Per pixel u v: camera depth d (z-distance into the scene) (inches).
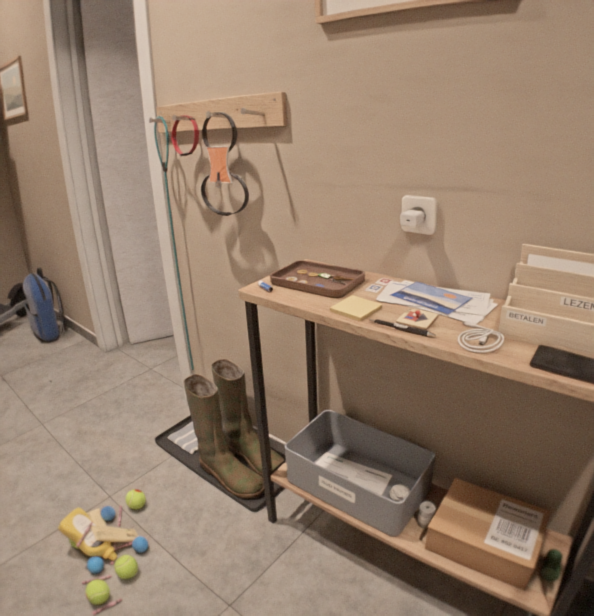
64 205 88.29
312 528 49.79
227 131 51.38
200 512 52.80
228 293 59.70
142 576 43.60
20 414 72.46
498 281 35.69
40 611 38.34
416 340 30.35
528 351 27.56
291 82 43.62
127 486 57.07
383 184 40.36
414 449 44.41
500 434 39.06
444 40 32.84
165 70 55.64
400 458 46.01
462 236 36.77
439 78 34.10
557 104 28.90
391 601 39.65
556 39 27.53
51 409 74.12
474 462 41.74
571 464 34.89
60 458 62.11
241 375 60.42
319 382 53.15
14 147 101.27
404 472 46.18
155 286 95.51
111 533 46.27
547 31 27.75
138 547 45.90
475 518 35.98
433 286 38.58
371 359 46.96
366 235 43.13
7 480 56.97
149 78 57.33
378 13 35.08
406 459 45.49
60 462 61.27
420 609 38.36
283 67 43.70
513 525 34.54
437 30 32.93
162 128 58.14
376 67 37.35
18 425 69.45
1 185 108.76
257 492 54.42
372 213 41.99
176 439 65.75
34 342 99.09
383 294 37.85
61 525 44.49
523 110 30.63
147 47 55.89
